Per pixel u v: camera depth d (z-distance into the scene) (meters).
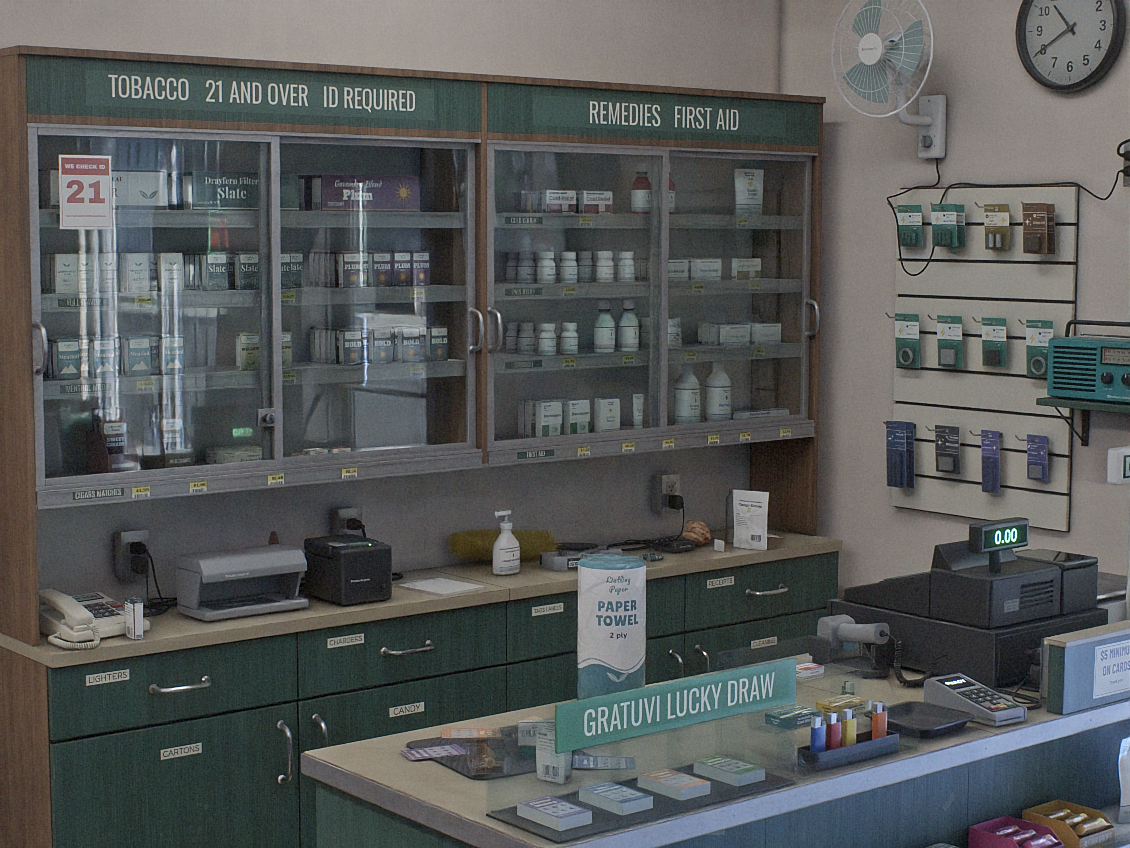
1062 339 4.820
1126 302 4.831
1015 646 3.640
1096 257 4.892
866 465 5.546
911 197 5.329
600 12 5.260
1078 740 3.545
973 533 3.629
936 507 5.329
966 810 3.350
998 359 5.086
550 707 3.483
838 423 5.621
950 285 5.242
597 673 3.372
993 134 5.120
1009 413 5.129
